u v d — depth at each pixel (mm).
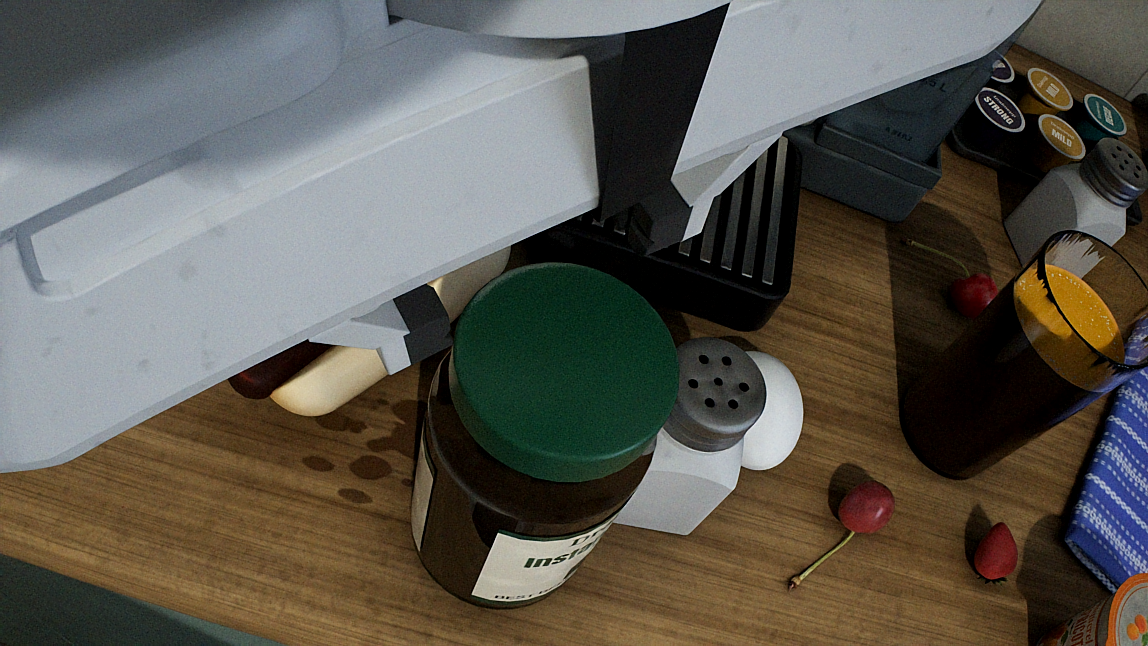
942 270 488
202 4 63
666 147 120
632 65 87
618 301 261
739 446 341
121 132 65
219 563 365
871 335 459
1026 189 534
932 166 448
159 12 63
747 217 422
